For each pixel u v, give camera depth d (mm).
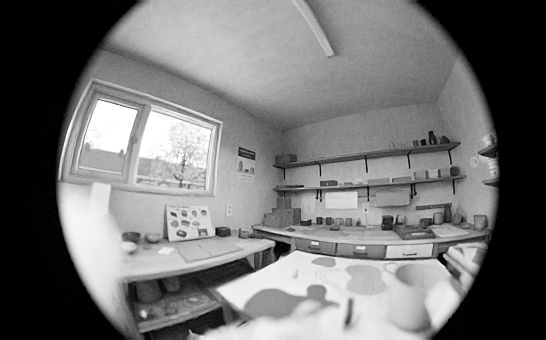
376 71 915
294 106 1700
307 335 207
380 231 1118
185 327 557
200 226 1101
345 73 1046
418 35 380
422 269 310
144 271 376
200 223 1116
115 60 429
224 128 1508
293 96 1497
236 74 1125
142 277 347
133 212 702
